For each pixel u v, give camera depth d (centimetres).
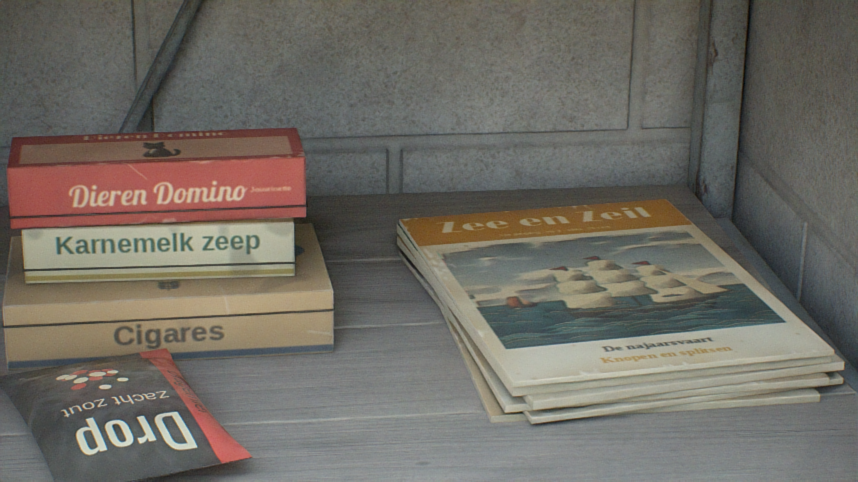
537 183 150.3
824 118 128.6
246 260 118.2
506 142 148.9
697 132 147.9
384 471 103.6
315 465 104.2
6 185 143.9
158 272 117.8
